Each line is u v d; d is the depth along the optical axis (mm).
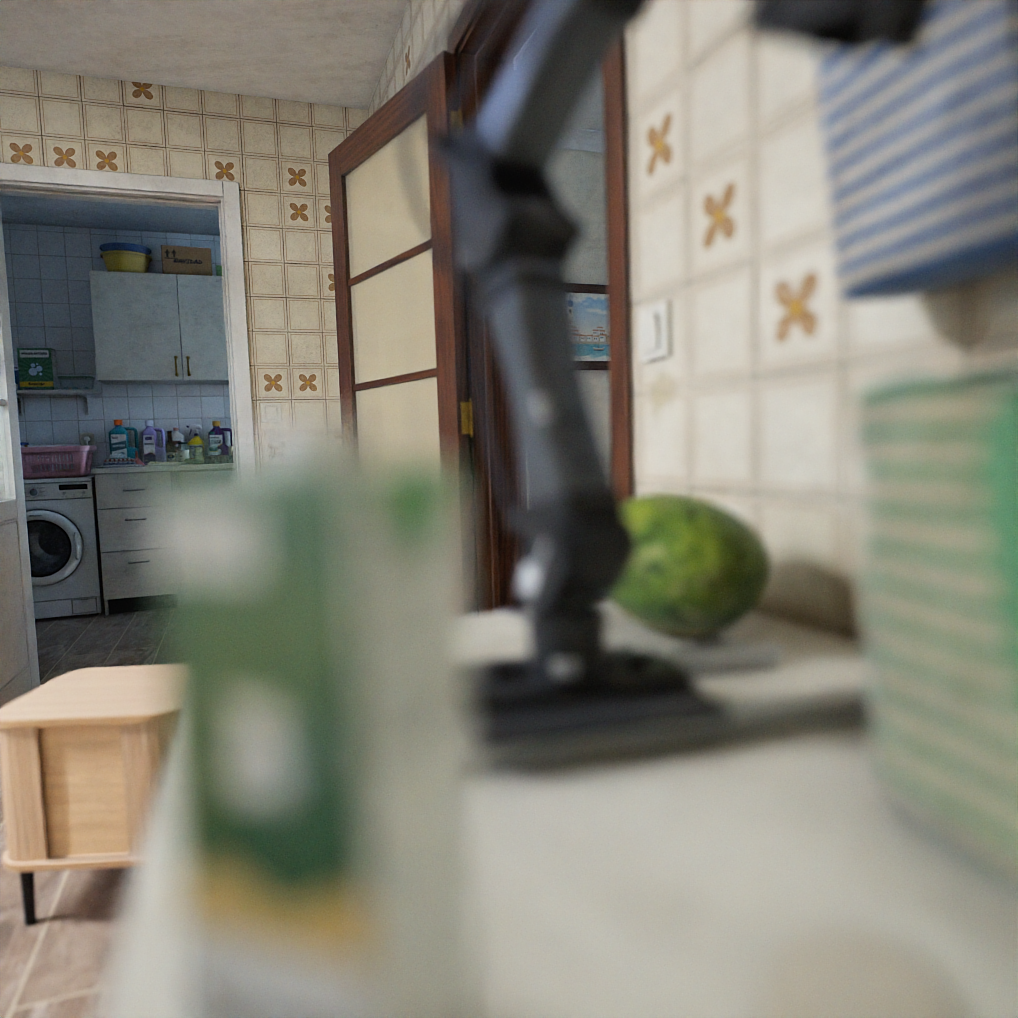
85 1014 1314
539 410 573
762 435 962
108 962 1447
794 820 439
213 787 224
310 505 203
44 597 4479
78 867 1527
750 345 975
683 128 1088
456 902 259
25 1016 1314
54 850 1547
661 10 1125
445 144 620
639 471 1264
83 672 1817
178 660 225
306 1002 218
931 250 590
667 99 1123
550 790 486
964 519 381
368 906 209
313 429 229
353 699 204
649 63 1164
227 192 3201
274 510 208
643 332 1197
